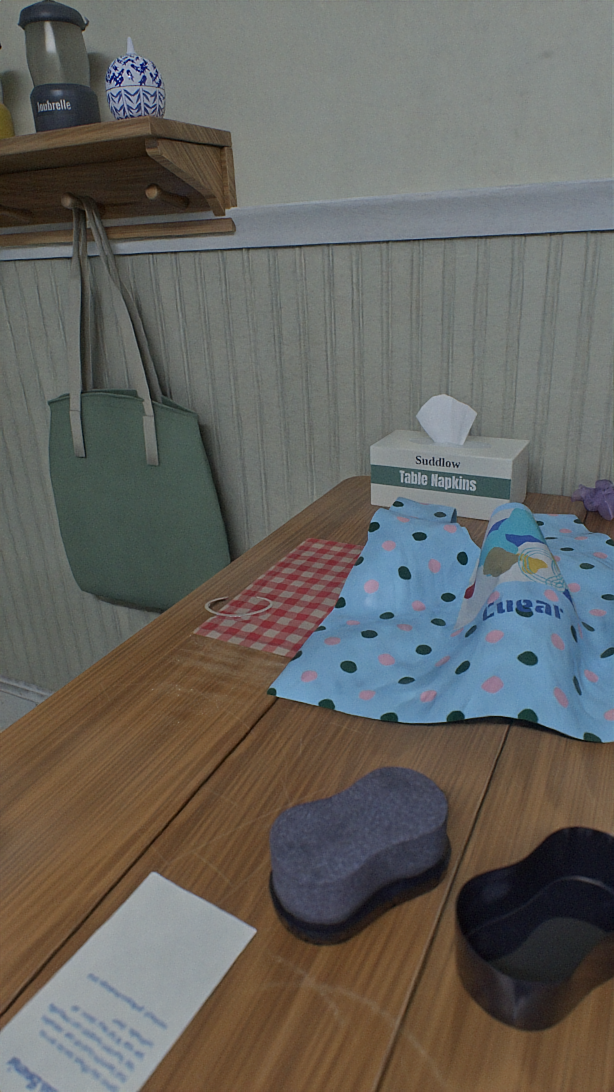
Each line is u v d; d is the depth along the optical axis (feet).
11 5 3.199
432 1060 0.910
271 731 1.544
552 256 2.606
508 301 2.734
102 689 1.722
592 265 2.559
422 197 2.669
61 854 1.253
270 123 2.882
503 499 2.555
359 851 1.059
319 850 1.061
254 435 3.503
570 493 2.911
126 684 1.738
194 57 2.917
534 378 2.801
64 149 2.791
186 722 1.587
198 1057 0.927
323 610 2.027
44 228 3.517
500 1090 0.874
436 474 2.644
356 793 1.173
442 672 1.628
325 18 2.641
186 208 3.122
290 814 1.131
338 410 3.243
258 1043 0.940
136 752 1.500
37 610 4.863
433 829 1.095
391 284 2.912
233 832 1.283
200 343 3.439
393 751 1.465
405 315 2.936
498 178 2.587
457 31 2.469
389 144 2.710
